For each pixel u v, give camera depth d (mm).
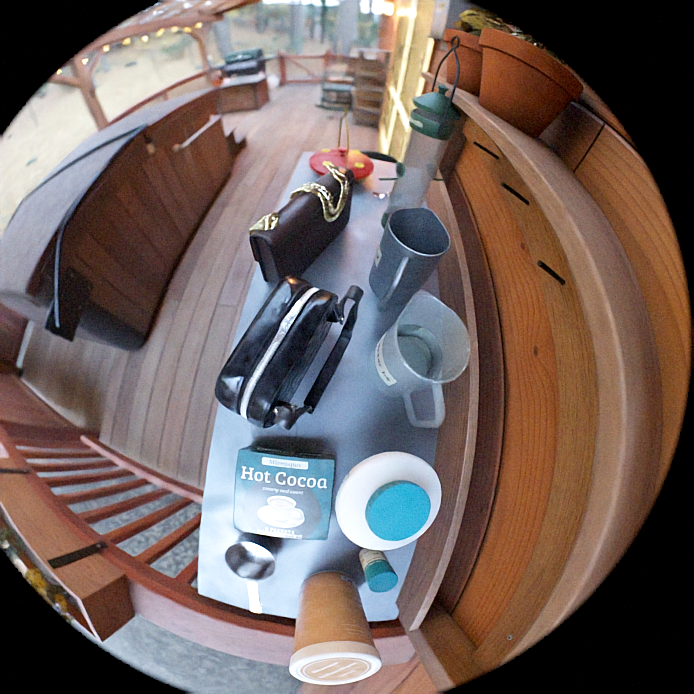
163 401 1214
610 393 50
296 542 296
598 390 59
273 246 310
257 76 2216
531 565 103
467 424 276
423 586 205
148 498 732
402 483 199
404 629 181
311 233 379
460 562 244
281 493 274
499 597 119
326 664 79
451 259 391
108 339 1023
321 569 277
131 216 920
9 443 322
